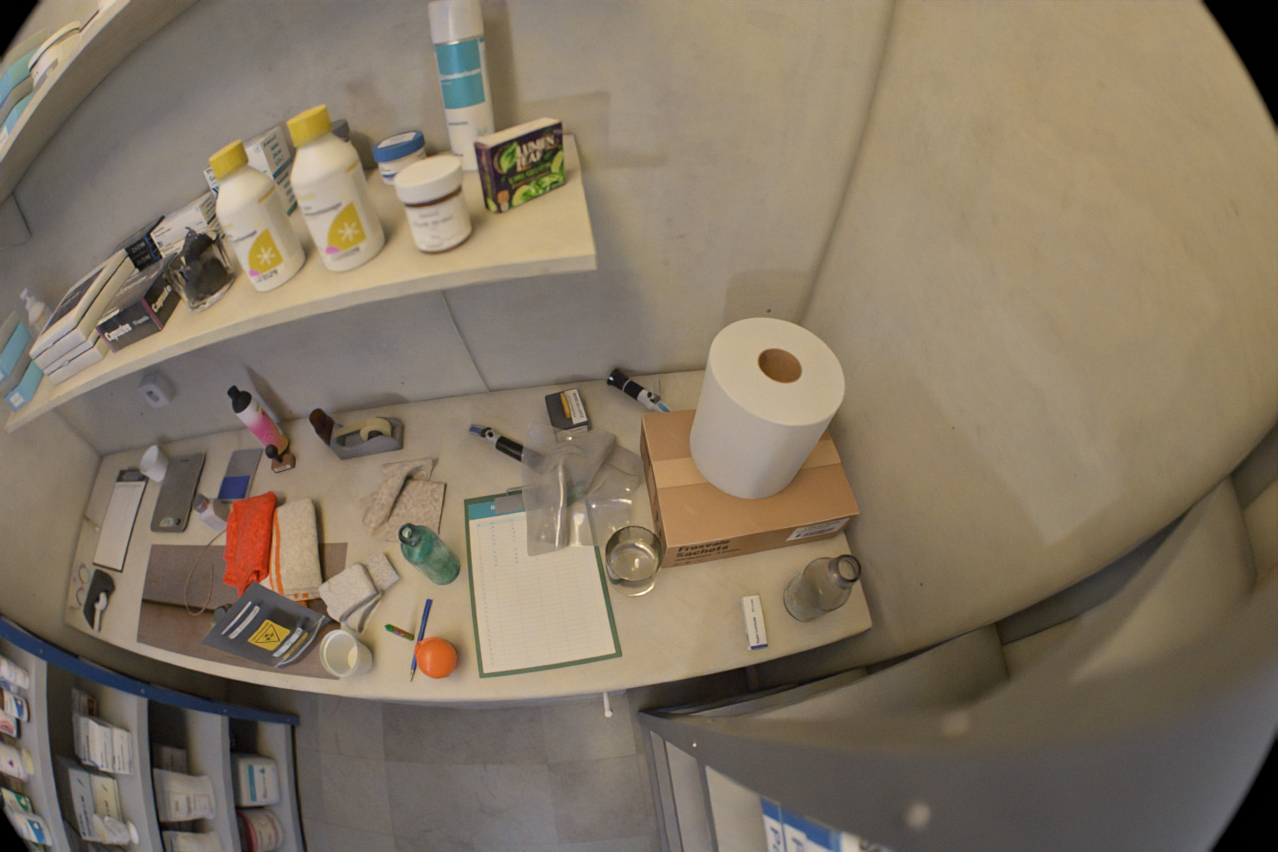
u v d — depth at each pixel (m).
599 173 0.580
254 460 0.818
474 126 0.409
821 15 0.383
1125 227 0.183
